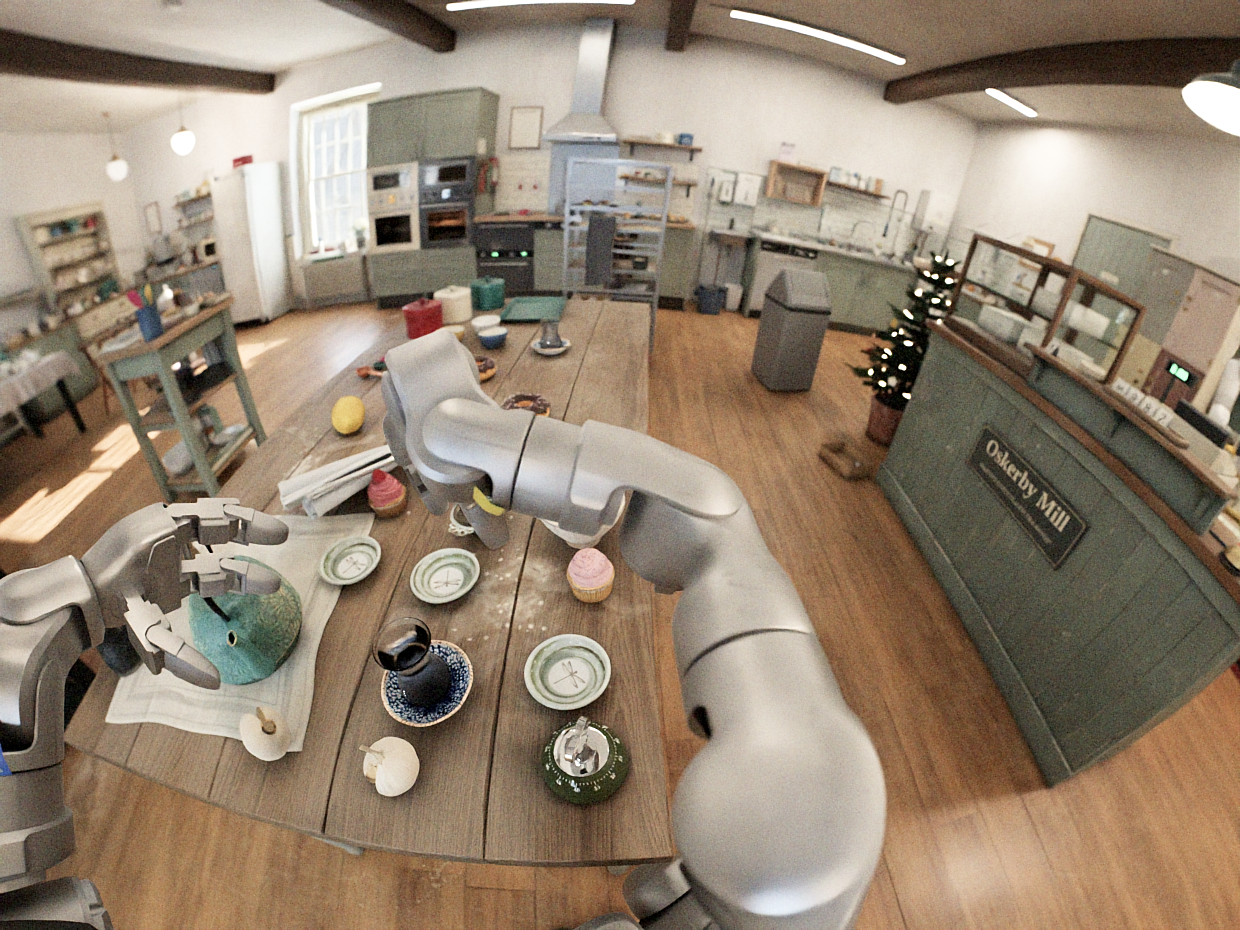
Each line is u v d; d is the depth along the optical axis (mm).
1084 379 1113
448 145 2778
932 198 4212
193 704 272
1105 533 1125
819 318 2895
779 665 168
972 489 1728
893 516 2239
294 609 383
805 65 3303
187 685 282
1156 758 1290
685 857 117
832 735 139
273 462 615
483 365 954
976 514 1704
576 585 539
